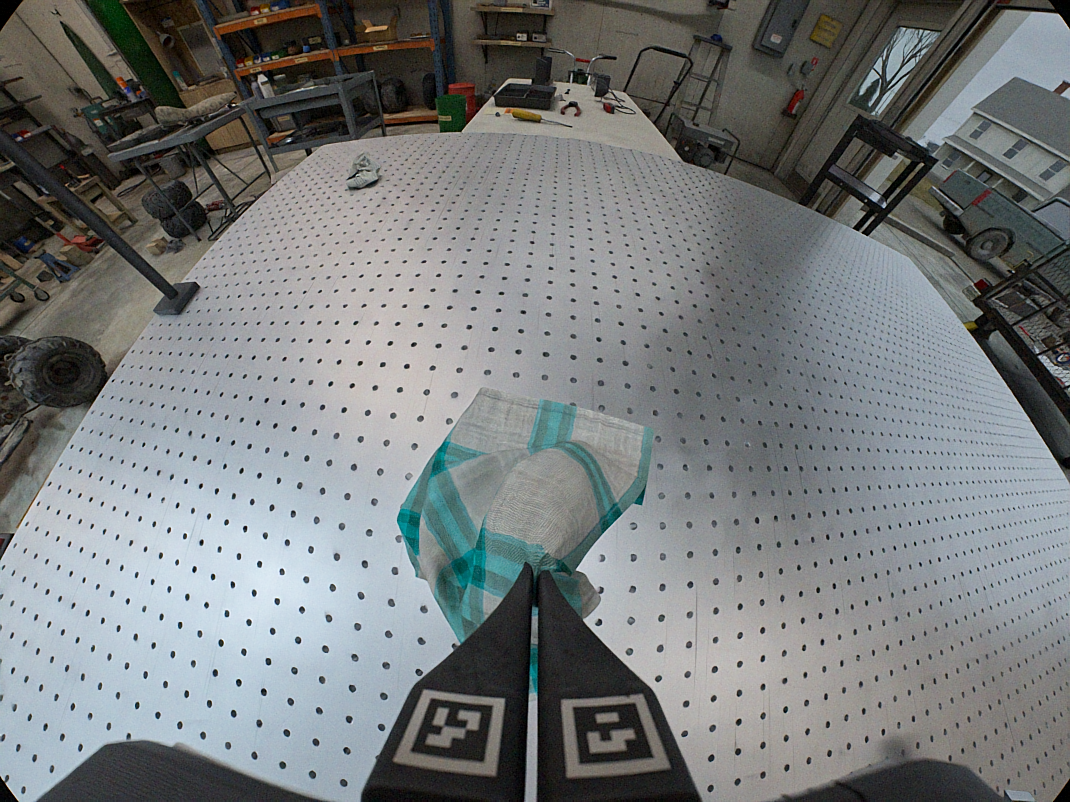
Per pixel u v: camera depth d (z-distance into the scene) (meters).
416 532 0.207
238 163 2.317
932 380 0.362
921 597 0.197
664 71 2.296
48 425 0.840
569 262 0.363
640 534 0.230
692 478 0.253
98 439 0.206
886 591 0.202
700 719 0.160
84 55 1.375
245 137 2.426
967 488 0.263
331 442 0.243
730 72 2.154
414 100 2.694
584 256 0.371
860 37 1.460
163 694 0.125
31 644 0.111
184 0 1.316
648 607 0.204
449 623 0.173
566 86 1.129
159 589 0.159
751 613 0.200
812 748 0.142
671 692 0.172
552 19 1.963
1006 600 0.188
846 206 2.067
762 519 0.238
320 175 0.480
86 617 0.133
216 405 0.245
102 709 0.108
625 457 0.257
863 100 18.976
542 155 0.528
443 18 1.862
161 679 0.129
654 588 0.211
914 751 0.130
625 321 0.326
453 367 0.285
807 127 2.307
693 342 0.322
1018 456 0.303
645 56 2.191
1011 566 0.208
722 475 0.256
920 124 1.282
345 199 0.426
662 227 0.428
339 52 1.823
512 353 0.296
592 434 0.264
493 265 0.351
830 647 0.181
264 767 0.119
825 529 0.234
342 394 0.264
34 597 0.127
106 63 1.543
